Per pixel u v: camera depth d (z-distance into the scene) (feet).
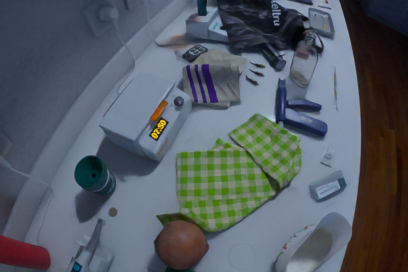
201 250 0.868
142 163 1.312
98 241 1.058
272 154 1.253
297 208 1.090
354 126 1.326
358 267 2.894
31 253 0.811
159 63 1.789
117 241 1.060
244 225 1.075
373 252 2.978
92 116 1.547
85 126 1.503
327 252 0.830
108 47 1.530
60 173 1.305
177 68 1.733
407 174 3.711
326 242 0.895
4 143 0.850
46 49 1.006
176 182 1.235
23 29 0.788
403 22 6.614
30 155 1.101
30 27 0.828
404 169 3.799
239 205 1.113
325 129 1.269
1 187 0.879
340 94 1.486
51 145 1.220
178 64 1.759
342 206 1.053
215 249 1.019
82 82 1.405
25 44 0.845
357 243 3.184
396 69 5.710
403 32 7.130
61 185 1.256
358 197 3.704
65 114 1.337
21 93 0.933
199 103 1.497
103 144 1.406
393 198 3.498
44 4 0.843
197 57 1.752
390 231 3.112
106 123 1.205
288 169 1.151
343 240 0.741
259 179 1.173
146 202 1.180
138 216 1.138
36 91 1.040
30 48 0.890
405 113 4.666
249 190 1.142
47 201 1.176
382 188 3.689
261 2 1.807
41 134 1.165
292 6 2.278
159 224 1.109
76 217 1.137
